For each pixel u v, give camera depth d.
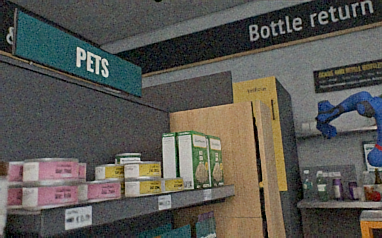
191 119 1.262
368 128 2.607
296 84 3.153
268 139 1.191
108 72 1.039
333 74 2.993
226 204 1.143
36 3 3.355
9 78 0.696
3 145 0.663
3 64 0.688
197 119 1.250
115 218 0.559
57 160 0.507
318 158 2.954
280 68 3.251
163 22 3.897
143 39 4.127
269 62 3.314
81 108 0.875
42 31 0.825
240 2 3.530
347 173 2.527
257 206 1.093
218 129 1.203
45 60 0.821
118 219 0.566
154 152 1.170
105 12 3.601
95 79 0.979
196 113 1.257
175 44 3.865
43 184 0.493
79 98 0.873
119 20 3.796
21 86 0.720
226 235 1.125
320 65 3.079
